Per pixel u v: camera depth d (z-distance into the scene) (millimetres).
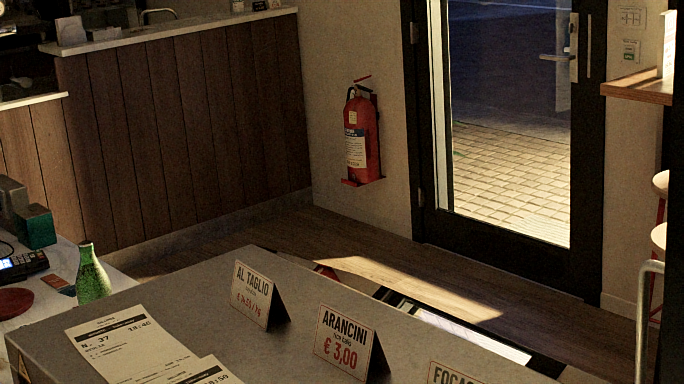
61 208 4204
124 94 4285
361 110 4432
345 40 4600
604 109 3498
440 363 702
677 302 1189
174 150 4521
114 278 2143
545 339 3565
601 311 3746
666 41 3006
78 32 4150
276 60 4799
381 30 4371
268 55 4760
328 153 4971
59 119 4108
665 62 3028
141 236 4504
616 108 3463
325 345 808
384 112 4516
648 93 2901
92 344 866
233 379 788
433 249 4471
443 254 4405
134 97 4321
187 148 4572
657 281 3529
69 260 2268
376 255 4453
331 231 4791
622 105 3439
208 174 4678
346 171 4888
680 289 1180
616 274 3674
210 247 4707
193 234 4702
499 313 3795
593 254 3721
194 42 4464
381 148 4609
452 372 694
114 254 4434
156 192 4506
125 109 4307
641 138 3413
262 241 4731
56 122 4102
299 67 4905
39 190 4118
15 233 2465
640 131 3408
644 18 3259
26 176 4066
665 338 1219
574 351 3463
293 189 5056
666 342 1219
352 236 4705
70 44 4133
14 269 2158
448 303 3915
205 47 4510
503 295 3948
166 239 4604
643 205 3486
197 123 4572
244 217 4886
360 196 4851
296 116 4962
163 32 4329
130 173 4392
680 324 1194
